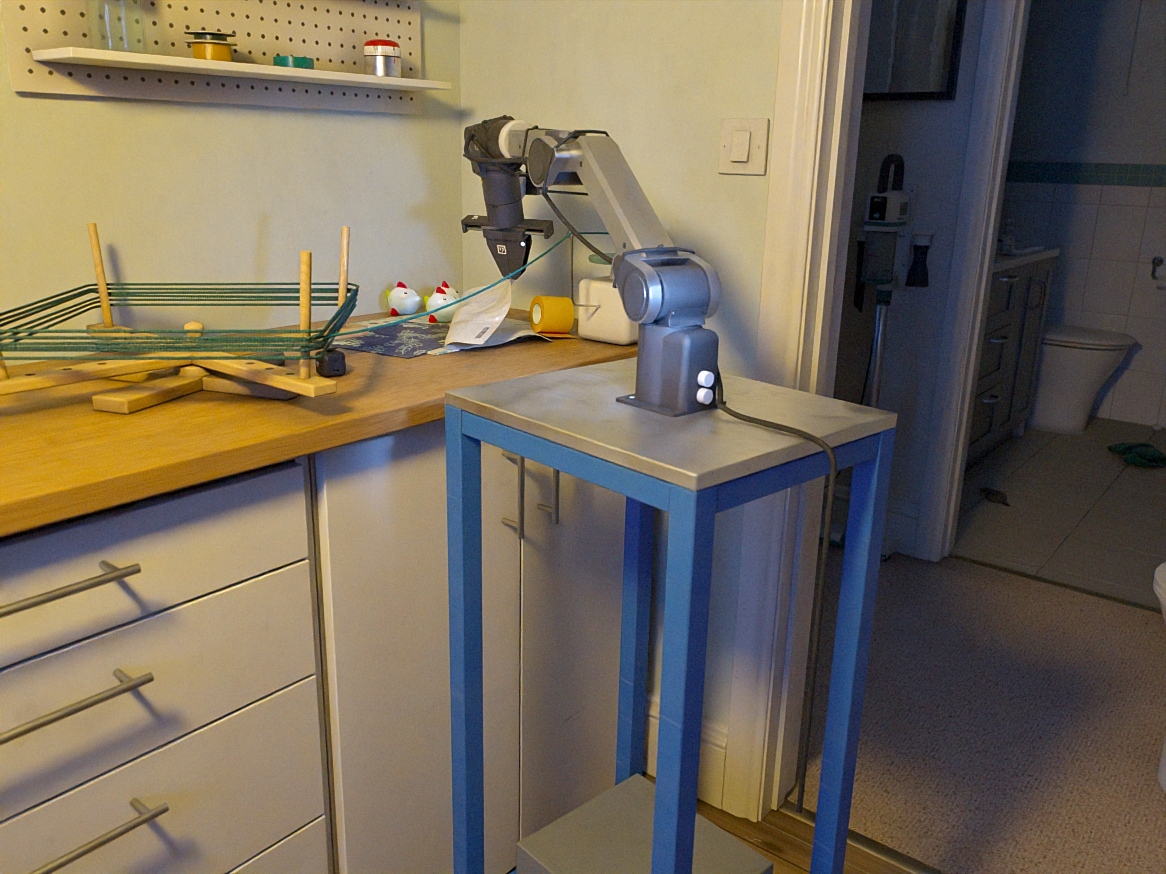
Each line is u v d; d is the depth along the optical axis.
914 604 2.687
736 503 0.889
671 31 1.576
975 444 3.662
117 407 1.093
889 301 2.842
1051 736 2.085
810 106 1.444
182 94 1.441
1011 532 3.224
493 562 1.399
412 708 1.323
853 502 1.083
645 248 1.048
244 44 1.503
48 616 0.905
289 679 1.147
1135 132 4.374
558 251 1.822
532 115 1.793
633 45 1.627
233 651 1.076
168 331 1.029
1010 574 2.896
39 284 1.353
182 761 1.052
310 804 1.212
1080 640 2.506
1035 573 2.909
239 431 1.040
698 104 1.573
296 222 1.660
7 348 1.019
